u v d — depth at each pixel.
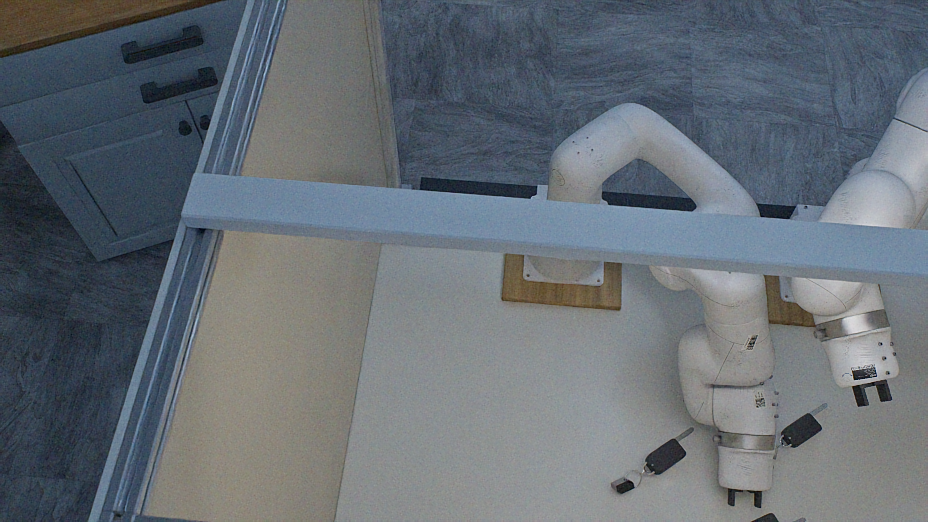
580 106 2.713
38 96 1.913
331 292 1.117
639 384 1.376
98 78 1.930
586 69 2.787
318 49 0.941
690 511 1.278
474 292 1.458
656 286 1.462
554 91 2.743
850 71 2.776
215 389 0.695
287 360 0.919
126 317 2.364
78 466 2.162
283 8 0.727
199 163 0.633
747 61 2.800
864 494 1.288
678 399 1.363
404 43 2.847
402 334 1.421
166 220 2.403
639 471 1.307
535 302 1.442
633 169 2.594
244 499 0.802
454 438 1.334
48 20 1.826
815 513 1.275
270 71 0.772
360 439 1.335
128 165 2.180
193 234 0.603
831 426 1.340
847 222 0.967
